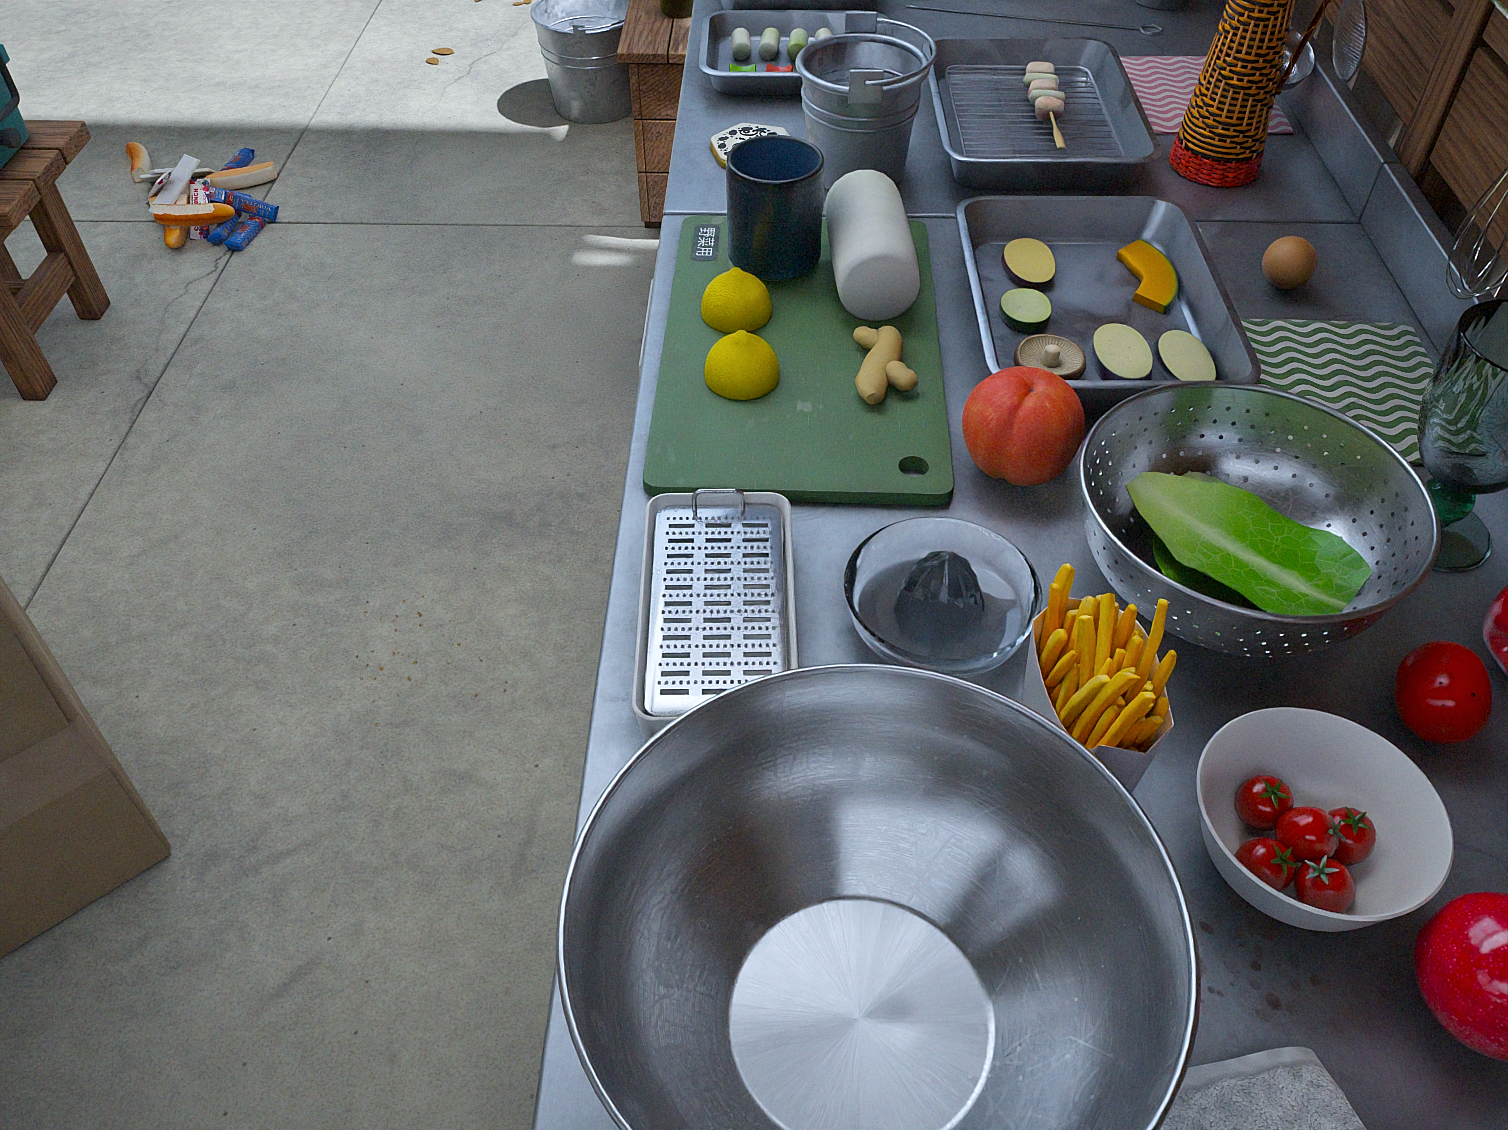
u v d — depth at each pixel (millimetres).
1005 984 595
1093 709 614
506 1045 1433
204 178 2768
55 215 2280
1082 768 569
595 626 1882
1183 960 502
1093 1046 546
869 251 933
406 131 2986
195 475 2120
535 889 1573
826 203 1029
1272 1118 542
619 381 2304
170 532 2023
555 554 1989
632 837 578
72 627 1879
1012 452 816
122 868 1552
